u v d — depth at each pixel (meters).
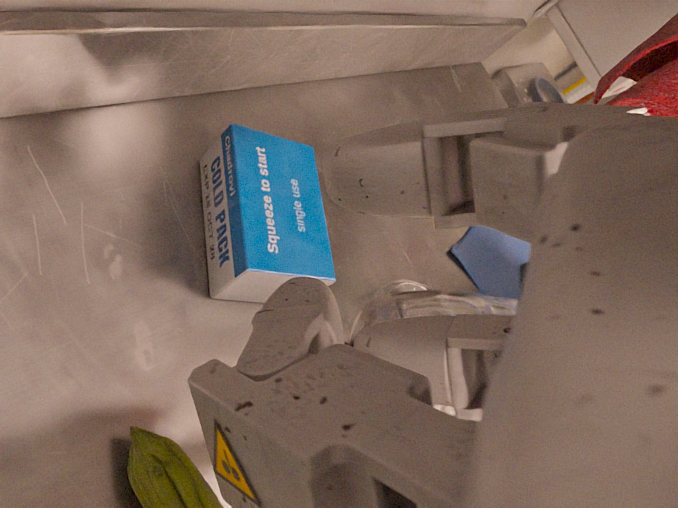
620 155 0.077
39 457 0.284
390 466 0.071
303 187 0.409
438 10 0.601
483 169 0.126
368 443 0.076
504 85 0.985
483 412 0.060
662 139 0.079
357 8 0.499
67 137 0.366
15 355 0.296
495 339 0.150
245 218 0.364
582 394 0.051
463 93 0.743
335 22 0.469
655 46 0.207
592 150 0.083
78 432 0.300
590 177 0.075
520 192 0.116
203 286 0.383
